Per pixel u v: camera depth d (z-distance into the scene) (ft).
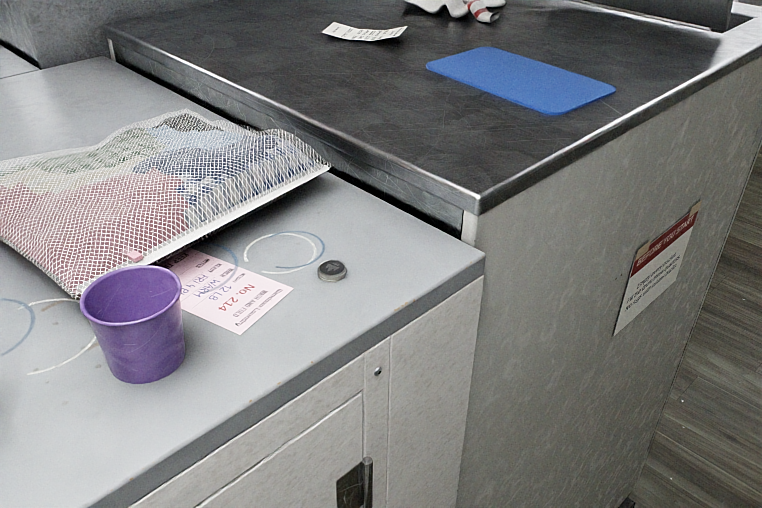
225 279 1.903
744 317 9.173
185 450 1.433
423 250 2.037
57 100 2.995
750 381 8.164
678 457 7.210
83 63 3.407
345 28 3.347
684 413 7.728
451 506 2.715
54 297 1.829
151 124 2.574
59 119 2.822
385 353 1.851
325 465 1.874
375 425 1.982
